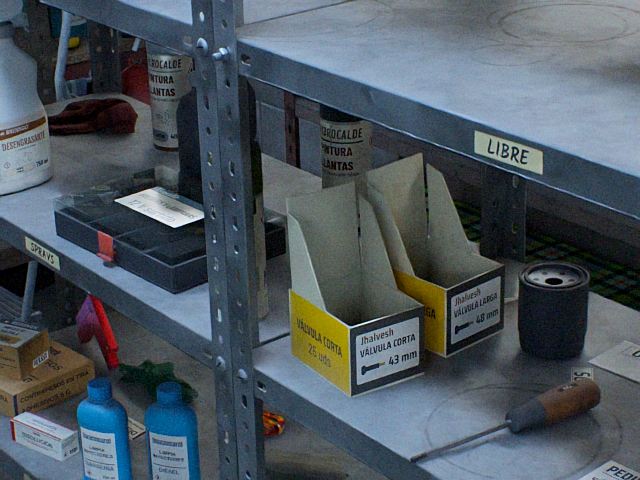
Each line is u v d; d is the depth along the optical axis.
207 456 2.201
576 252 3.464
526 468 1.412
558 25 1.483
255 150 1.635
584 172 1.154
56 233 1.949
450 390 1.552
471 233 3.581
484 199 1.807
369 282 1.629
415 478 1.432
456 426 1.485
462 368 1.594
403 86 1.319
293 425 2.274
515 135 1.203
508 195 1.822
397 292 1.585
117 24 1.643
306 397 1.546
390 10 1.552
